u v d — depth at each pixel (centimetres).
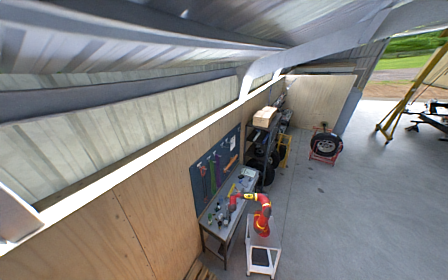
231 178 305.2
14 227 76.0
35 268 84.7
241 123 302.5
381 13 155.7
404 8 166.2
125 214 118.8
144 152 138.0
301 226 305.8
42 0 28.3
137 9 41.7
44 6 27.1
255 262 231.4
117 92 115.8
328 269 251.6
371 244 284.6
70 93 95.4
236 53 173.3
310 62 1133.5
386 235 299.0
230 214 234.8
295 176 426.5
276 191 380.8
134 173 114.4
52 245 86.9
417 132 643.9
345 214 329.7
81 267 102.3
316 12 106.8
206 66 202.5
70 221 89.9
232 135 270.5
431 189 395.6
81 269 102.7
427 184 408.6
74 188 103.3
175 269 204.7
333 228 304.2
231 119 253.2
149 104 141.2
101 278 116.1
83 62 79.6
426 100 995.6
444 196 380.1
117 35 42.3
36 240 81.4
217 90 241.0
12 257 77.3
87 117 104.8
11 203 73.1
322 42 201.9
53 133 94.1
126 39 44.3
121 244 122.1
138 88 128.5
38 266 85.3
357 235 295.6
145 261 150.7
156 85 142.4
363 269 254.9
